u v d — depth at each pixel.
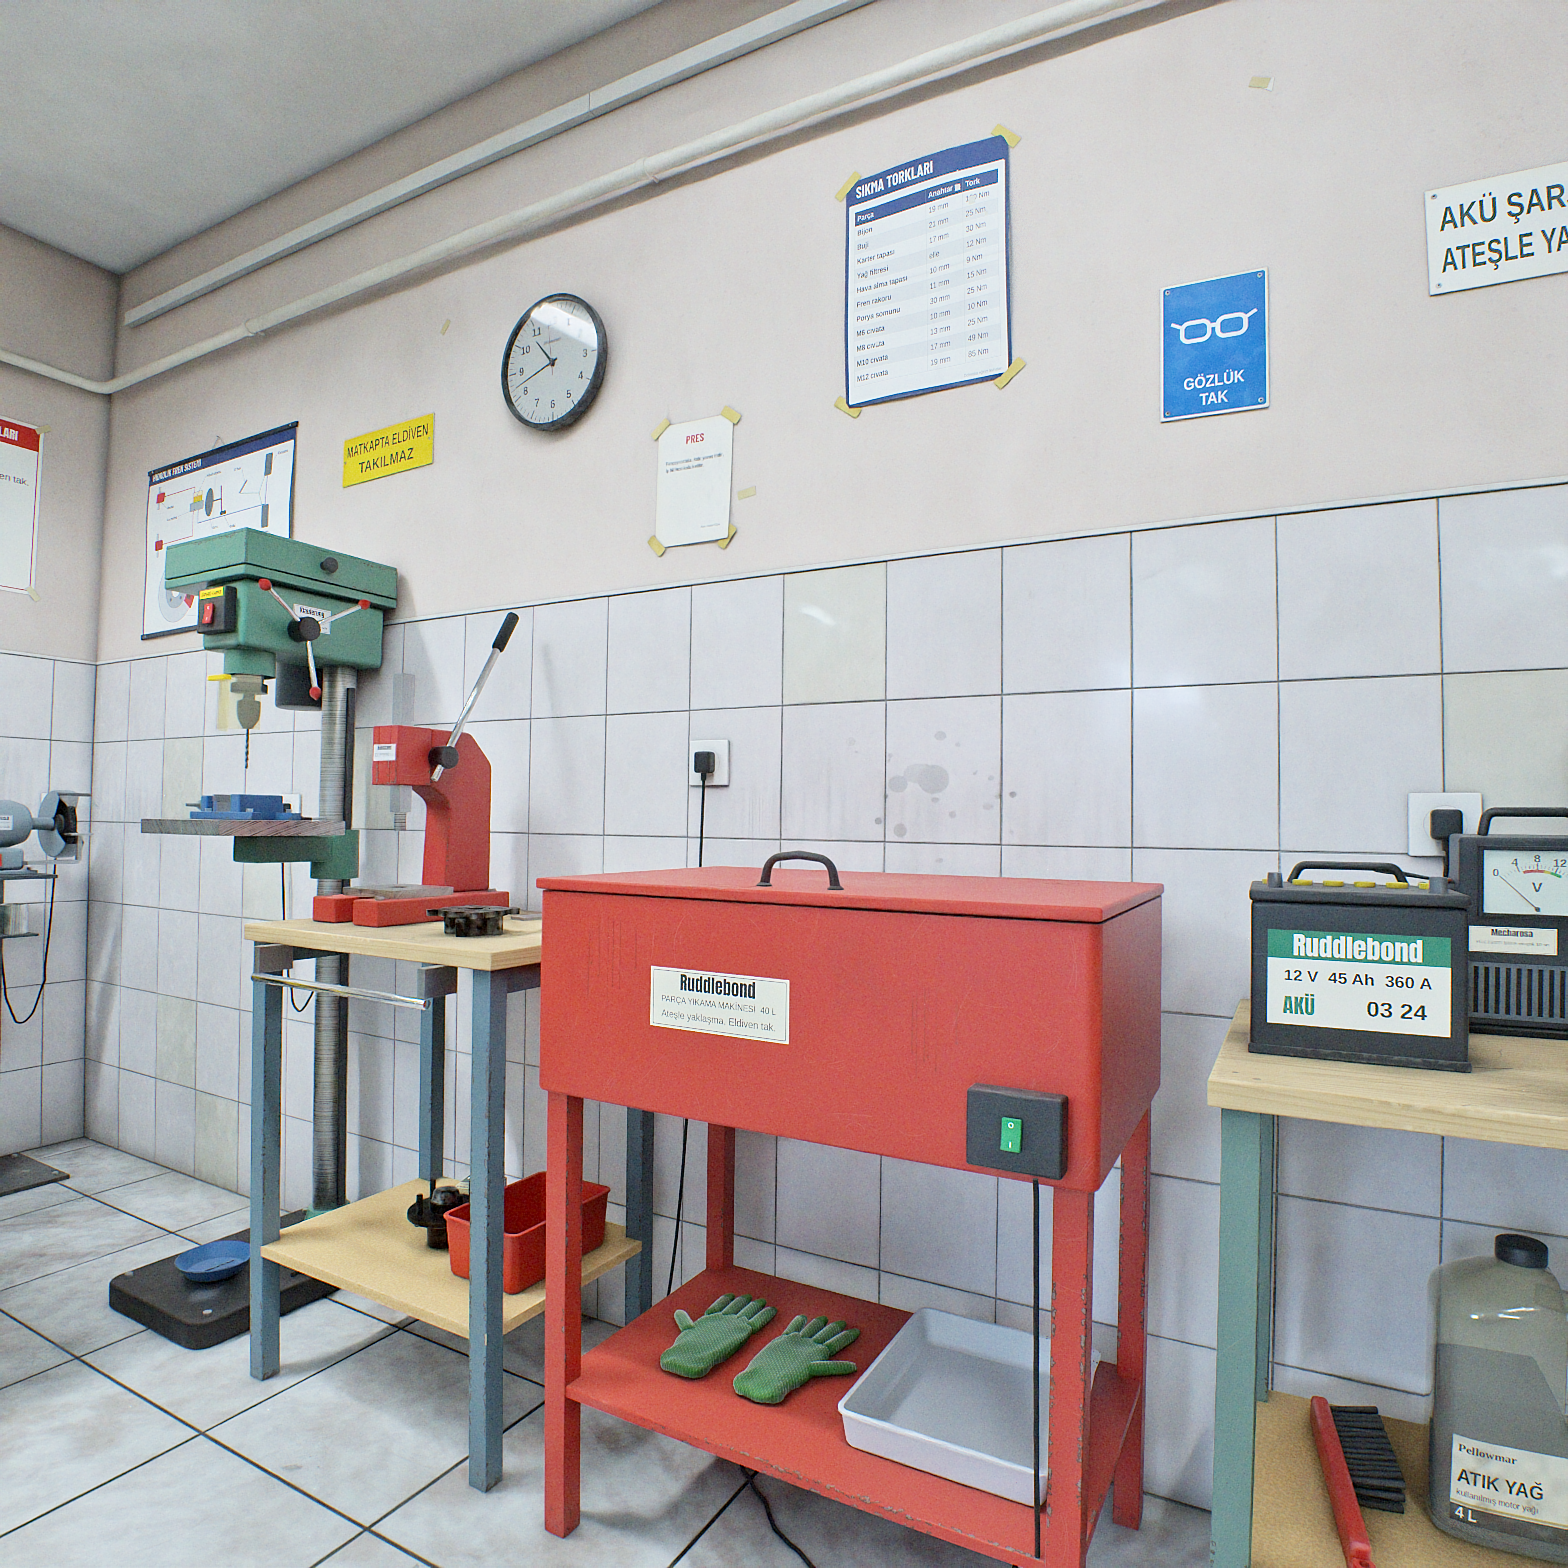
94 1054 2.864
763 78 1.827
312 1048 2.361
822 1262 1.678
